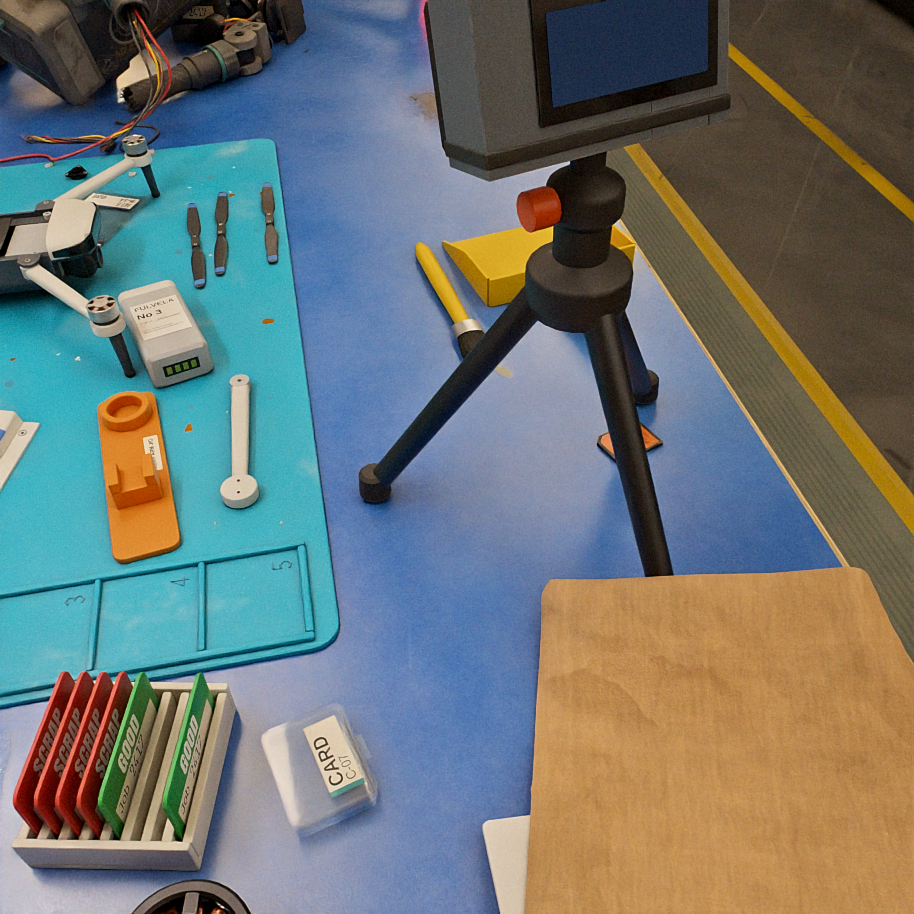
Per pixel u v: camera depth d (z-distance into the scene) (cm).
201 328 60.7
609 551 46.4
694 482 49.7
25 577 45.8
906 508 149.6
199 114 85.7
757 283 197.5
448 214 71.1
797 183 228.6
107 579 45.4
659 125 33.9
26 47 82.1
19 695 40.9
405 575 45.6
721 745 37.6
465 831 36.3
